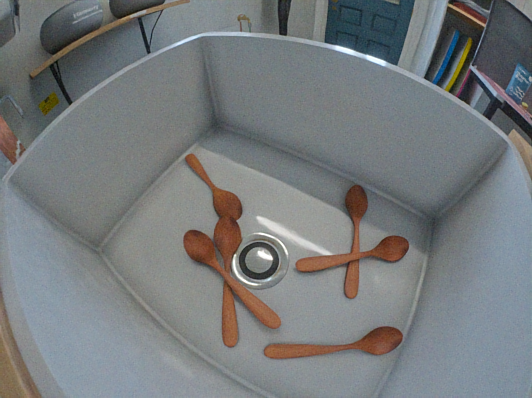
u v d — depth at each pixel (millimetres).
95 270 224
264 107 377
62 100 601
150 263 303
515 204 116
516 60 377
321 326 253
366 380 200
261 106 379
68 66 530
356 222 327
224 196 350
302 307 269
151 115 311
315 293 280
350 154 352
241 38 275
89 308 132
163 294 277
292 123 373
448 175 252
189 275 295
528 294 62
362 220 342
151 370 121
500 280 107
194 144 447
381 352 215
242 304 273
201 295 279
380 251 302
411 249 307
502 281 104
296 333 249
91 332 104
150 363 130
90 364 71
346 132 323
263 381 211
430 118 215
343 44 1634
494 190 164
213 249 307
